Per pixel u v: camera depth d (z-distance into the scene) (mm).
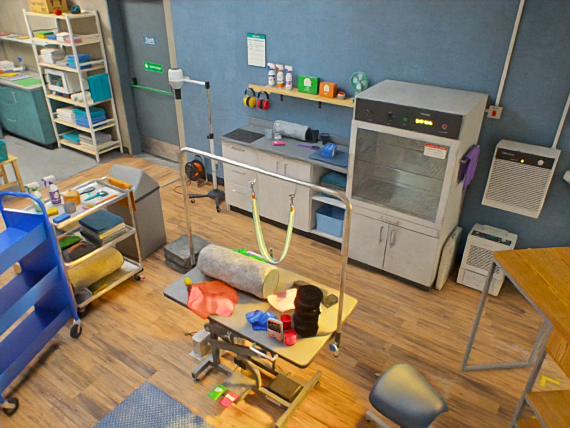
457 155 3192
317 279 4004
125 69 5930
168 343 3362
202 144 5522
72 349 3318
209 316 2507
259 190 4625
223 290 2694
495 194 3540
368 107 3405
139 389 3000
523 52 3221
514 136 3480
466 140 3285
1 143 5239
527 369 3140
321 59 4140
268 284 2568
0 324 2725
